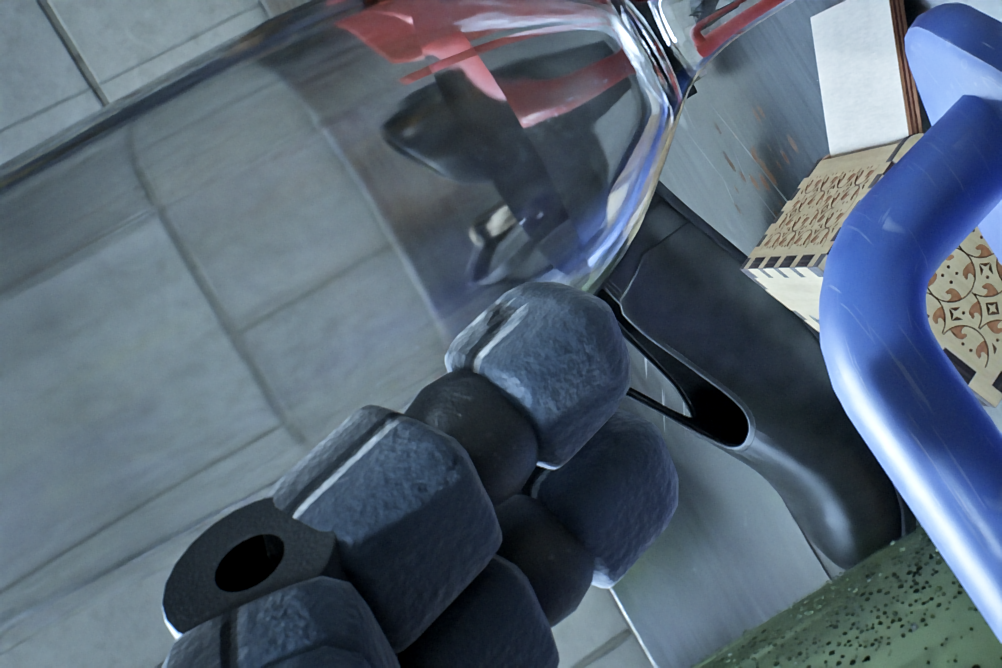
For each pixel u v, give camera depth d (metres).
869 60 0.408
